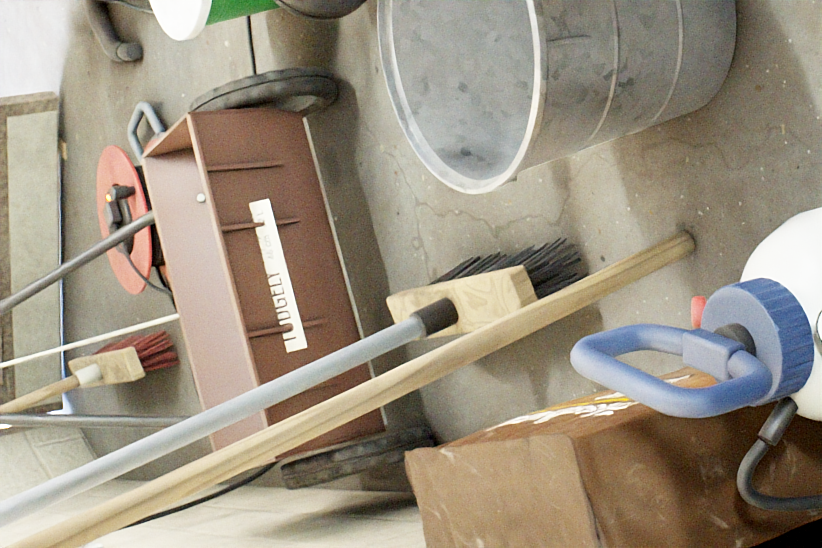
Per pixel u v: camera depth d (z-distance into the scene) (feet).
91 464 4.994
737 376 3.261
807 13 4.680
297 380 5.458
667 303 5.381
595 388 5.792
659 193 5.356
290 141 6.978
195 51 8.689
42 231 11.124
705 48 4.855
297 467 6.480
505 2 5.275
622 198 5.533
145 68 9.400
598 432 3.547
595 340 3.418
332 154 7.387
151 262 8.600
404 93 5.066
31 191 10.962
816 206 4.728
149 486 4.038
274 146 6.843
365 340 5.663
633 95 4.704
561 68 4.442
